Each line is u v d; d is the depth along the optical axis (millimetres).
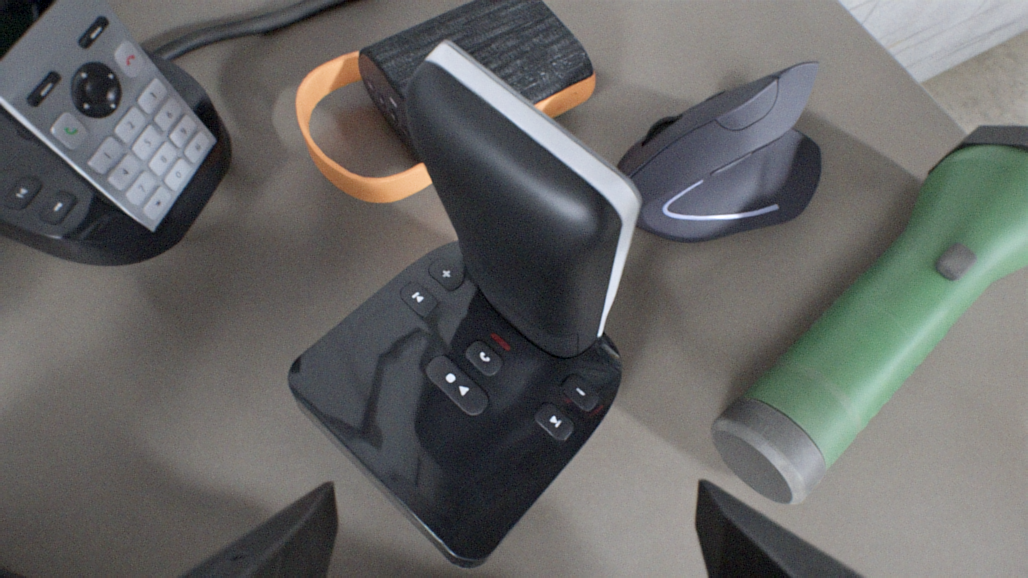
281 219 300
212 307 280
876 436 280
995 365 298
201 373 268
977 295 269
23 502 243
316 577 109
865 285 268
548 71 300
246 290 285
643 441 271
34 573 234
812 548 93
